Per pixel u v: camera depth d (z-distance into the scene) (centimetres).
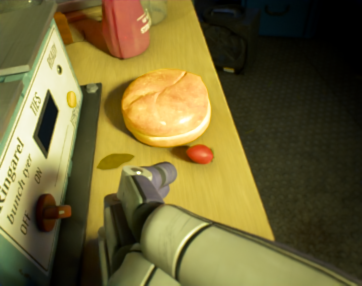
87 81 50.1
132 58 51.5
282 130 124.9
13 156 23.2
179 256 8.0
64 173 33.3
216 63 161.3
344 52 147.8
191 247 7.9
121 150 37.3
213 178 31.2
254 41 148.1
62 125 34.7
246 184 29.8
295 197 104.1
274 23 166.9
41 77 30.5
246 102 141.2
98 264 28.0
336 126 119.7
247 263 7.1
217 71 162.6
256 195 28.7
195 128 33.8
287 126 125.7
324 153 112.8
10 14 37.4
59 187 31.4
